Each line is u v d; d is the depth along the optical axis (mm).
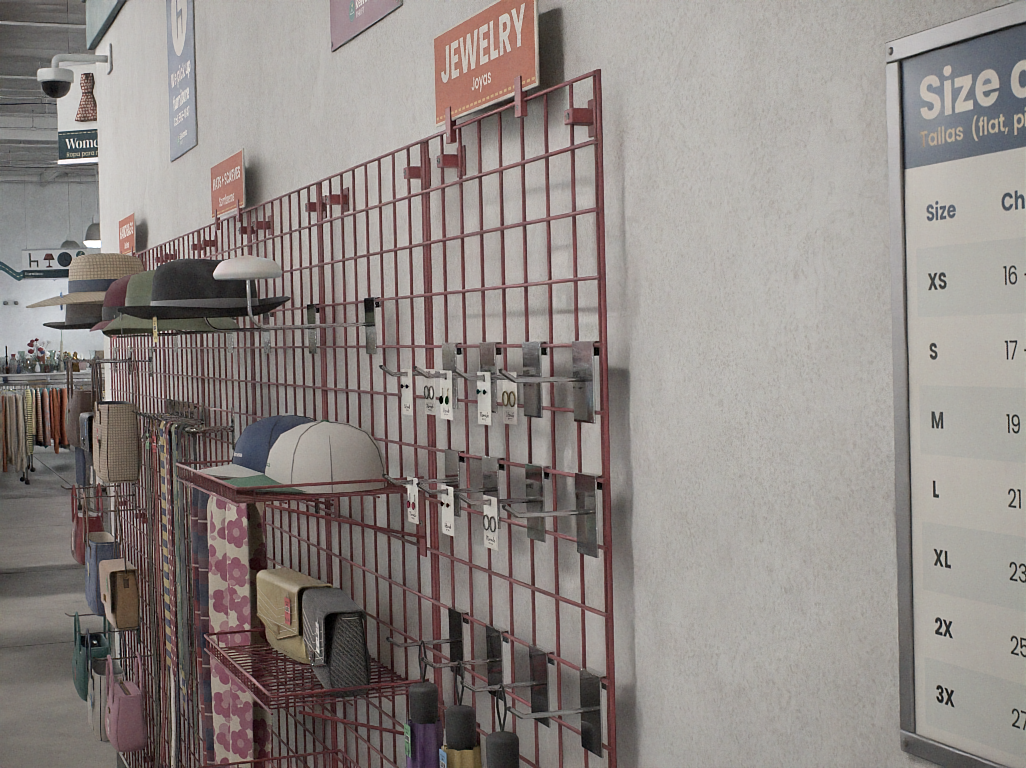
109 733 4692
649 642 1715
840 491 1357
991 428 1158
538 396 1882
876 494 1307
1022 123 1114
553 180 1922
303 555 3185
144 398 5174
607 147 1775
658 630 1694
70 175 35940
